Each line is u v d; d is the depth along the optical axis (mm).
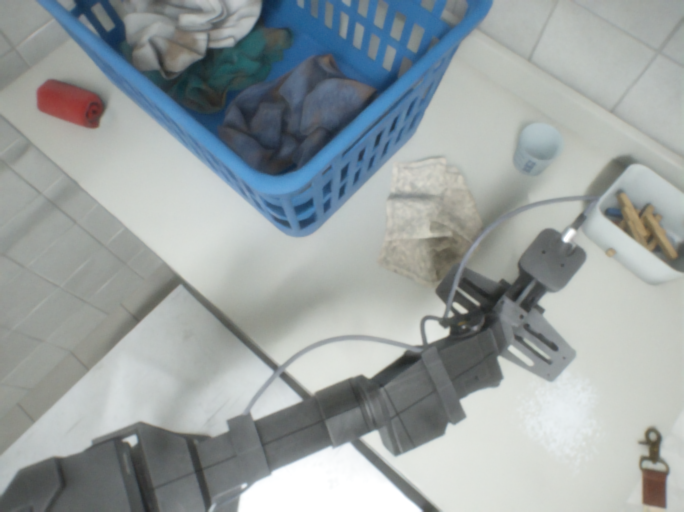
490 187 804
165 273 1700
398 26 915
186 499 365
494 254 765
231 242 770
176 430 784
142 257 1592
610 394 696
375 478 762
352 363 708
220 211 788
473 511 645
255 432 389
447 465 664
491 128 842
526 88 836
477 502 649
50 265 1285
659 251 758
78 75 875
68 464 363
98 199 794
